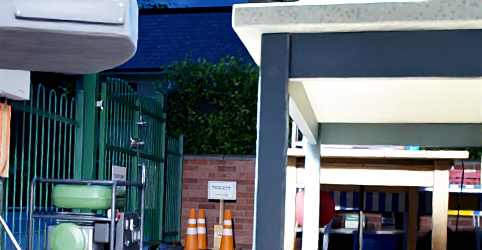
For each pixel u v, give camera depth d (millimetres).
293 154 3186
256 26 996
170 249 9436
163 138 8634
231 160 10044
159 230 8632
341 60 1002
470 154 9640
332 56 1005
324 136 2073
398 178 3191
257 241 1021
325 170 3271
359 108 1762
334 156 3206
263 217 1019
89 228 4621
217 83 10615
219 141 10543
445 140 1990
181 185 10165
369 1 959
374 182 3217
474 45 959
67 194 4687
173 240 10237
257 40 1073
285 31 1012
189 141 10666
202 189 10140
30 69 1861
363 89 1479
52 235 4638
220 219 9709
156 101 8738
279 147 1015
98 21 1448
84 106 6427
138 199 7644
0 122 4209
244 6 1000
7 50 1629
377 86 1437
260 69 1024
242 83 10653
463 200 6148
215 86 10865
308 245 2072
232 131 10443
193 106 10814
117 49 1575
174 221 10237
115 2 1453
